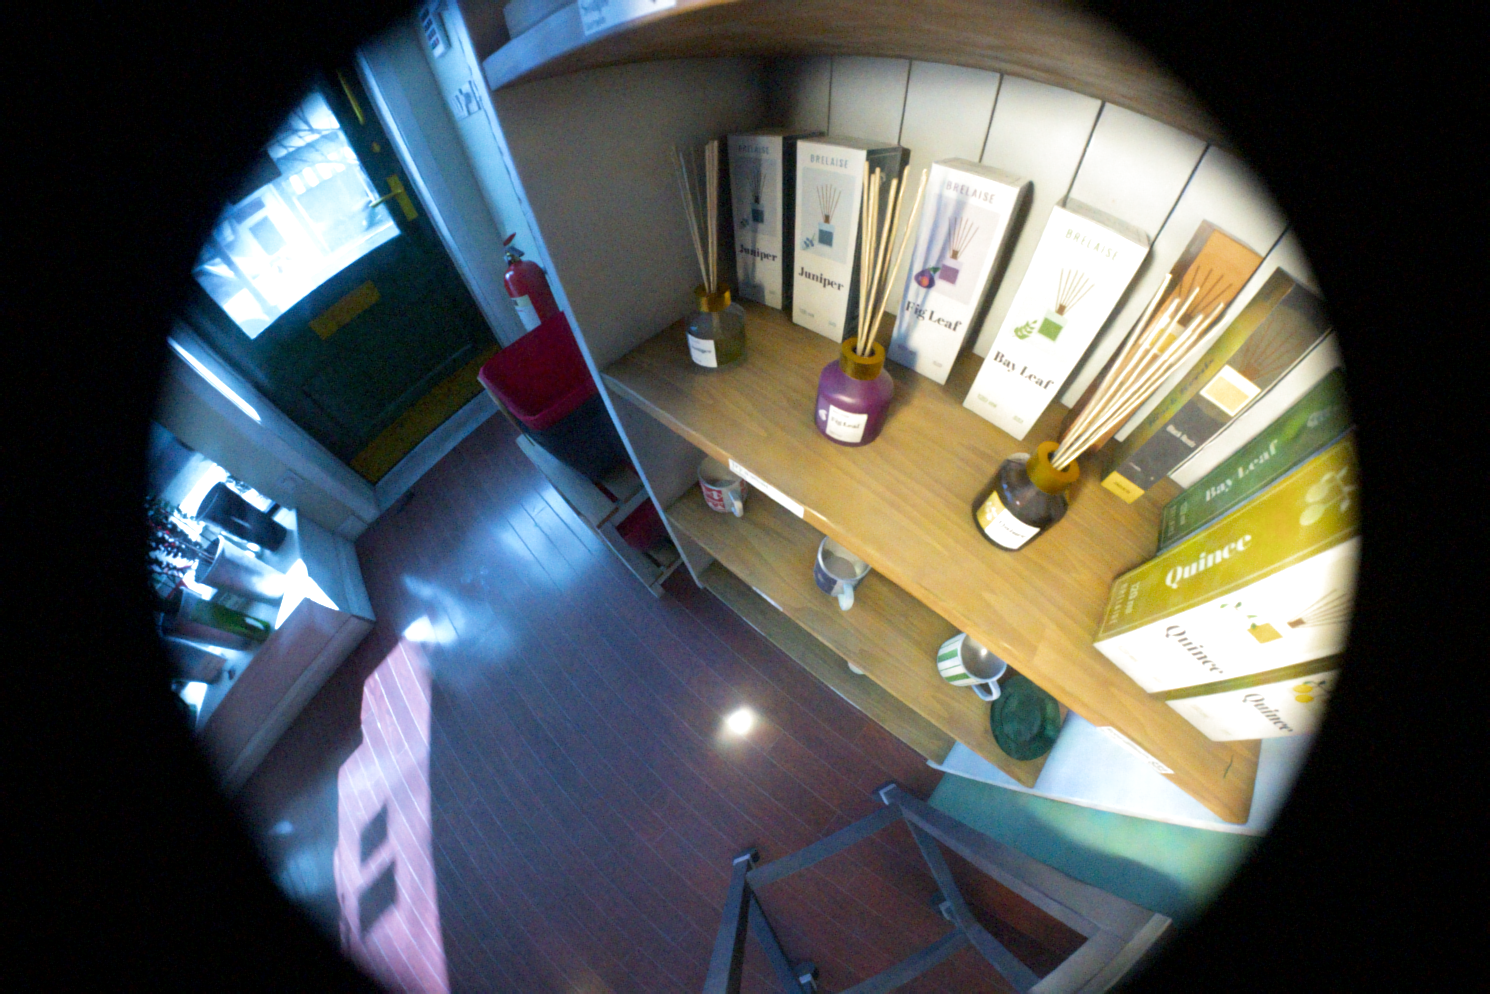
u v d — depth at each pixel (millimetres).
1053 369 262
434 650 1009
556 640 1036
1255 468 169
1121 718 197
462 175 885
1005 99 194
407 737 852
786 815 783
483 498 1322
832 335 415
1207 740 171
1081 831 328
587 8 87
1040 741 445
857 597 606
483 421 1558
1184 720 184
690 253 405
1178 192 154
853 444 330
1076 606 247
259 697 695
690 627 1053
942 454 329
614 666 997
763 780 833
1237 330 148
